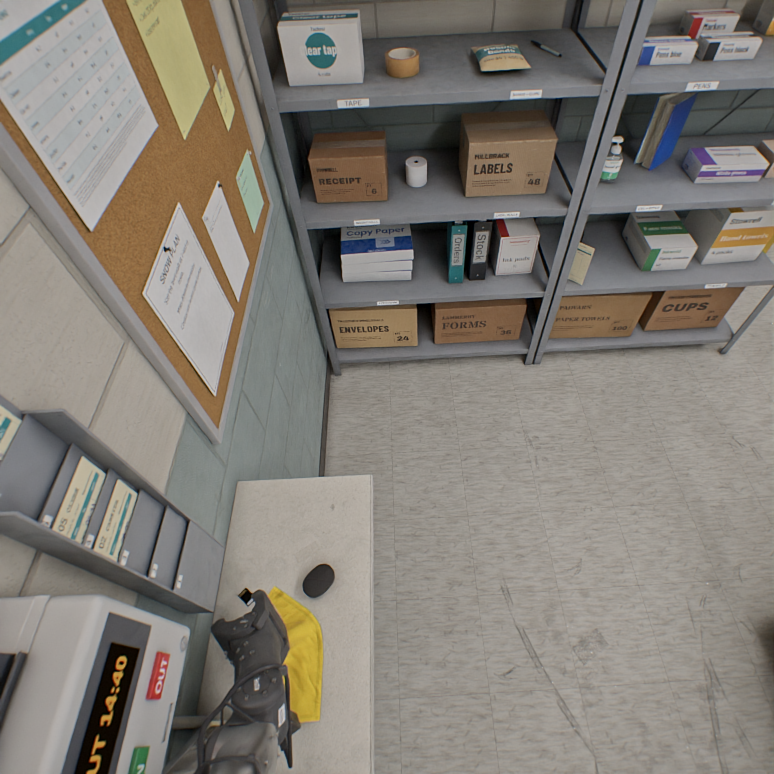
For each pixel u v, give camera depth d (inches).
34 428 17.91
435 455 81.06
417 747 57.00
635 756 55.77
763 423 82.63
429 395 88.63
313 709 29.88
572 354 93.47
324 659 31.68
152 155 27.70
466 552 71.02
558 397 87.42
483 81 52.67
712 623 64.03
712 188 65.79
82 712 14.54
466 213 63.88
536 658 62.30
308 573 34.24
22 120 17.93
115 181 23.73
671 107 62.12
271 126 53.14
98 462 21.08
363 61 55.07
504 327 87.12
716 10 58.02
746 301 100.79
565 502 75.21
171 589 24.70
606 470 78.29
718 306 85.63
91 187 21.81
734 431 81.87
